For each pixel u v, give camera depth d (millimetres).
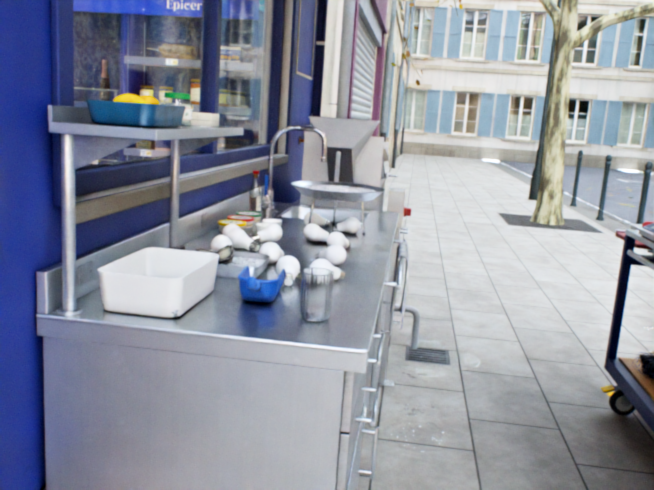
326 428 1230
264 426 1246
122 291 1288
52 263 1315
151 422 1278
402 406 3027
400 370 3465
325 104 4889
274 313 1372
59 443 1315
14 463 1245
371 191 2393
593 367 3705
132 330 1246
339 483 1275
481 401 3141
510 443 2740
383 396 3123
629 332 4419
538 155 12426
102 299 1309
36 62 1198
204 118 1679
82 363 1275
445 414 2973
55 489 1337
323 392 1217
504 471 2512
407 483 2383
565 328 4411
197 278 1368
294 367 1216
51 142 1271
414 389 3229
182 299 1298
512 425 2908
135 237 1644
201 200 2210
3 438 1203
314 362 1208
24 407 1262
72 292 1275
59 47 1240
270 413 1240
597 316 4758
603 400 3251
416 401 3091
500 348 3920
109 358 1265
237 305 1411
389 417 2905
